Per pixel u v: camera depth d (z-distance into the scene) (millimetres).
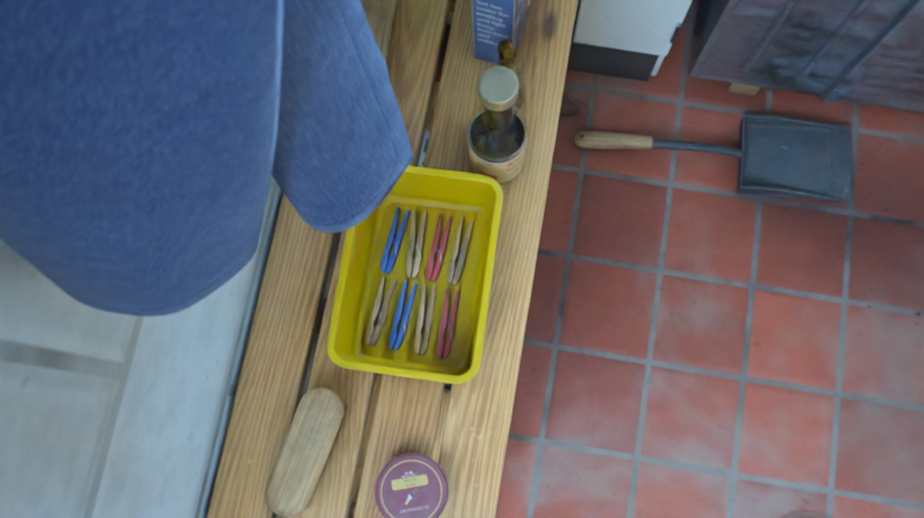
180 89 292
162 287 402
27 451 459
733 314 1239
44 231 320
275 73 324
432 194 813
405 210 830
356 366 723
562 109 1327
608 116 1322
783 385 1211
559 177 1299
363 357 794
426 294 809
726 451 1190
